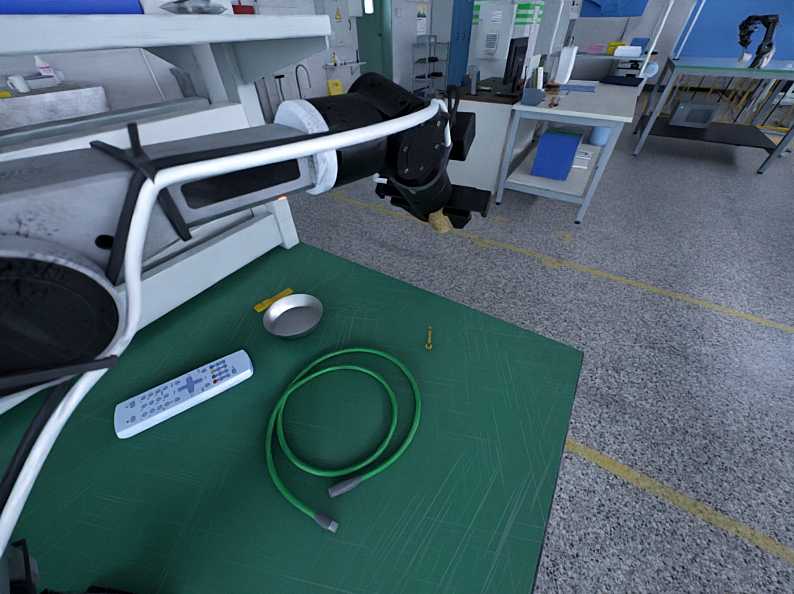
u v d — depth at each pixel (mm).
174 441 423
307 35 361
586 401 1291
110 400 470
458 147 349
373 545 338
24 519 357
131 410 433
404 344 546
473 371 503
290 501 364
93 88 2029
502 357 524
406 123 147
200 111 500
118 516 359
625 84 2668
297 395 474
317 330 572
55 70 2252
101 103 2090
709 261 2020
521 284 1861
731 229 2321
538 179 2502
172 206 137
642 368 1410
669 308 1698
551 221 2432
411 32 5503
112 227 130
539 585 873
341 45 4135
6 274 102
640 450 1143
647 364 1426
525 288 1833
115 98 2576
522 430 431
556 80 2798
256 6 3188
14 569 222
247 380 494
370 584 314
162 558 331
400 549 335
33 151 364
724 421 1222
